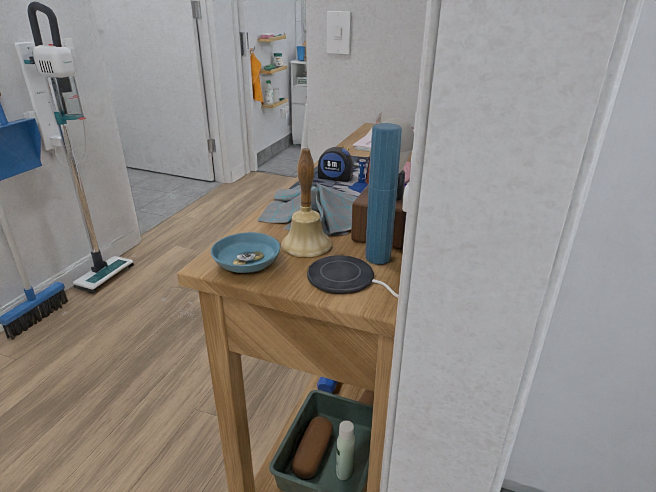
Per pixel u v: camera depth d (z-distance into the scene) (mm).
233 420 834
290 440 1072
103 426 1418
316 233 732
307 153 684
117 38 2964
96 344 1743
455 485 533
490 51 326
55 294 1902
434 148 370
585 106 320
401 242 741
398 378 498
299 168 693
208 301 718
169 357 1685
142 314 1904
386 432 551
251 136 3245
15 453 1334
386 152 624
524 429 1056
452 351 451
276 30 3407
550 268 380
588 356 919
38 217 1873
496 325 421
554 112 329
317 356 695
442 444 512
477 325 429
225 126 3007
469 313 426
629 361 894
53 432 1398
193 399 1514
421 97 361
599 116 324
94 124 2047
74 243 2060
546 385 983
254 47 3086
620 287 837
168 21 2771
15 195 1766
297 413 1206
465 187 375
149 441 1373
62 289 1926
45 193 1883
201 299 721
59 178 1931
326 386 1238
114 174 2205
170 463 1310
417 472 546
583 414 983
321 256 731
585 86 315
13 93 1690
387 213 668
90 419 1441
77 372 1616
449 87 346
